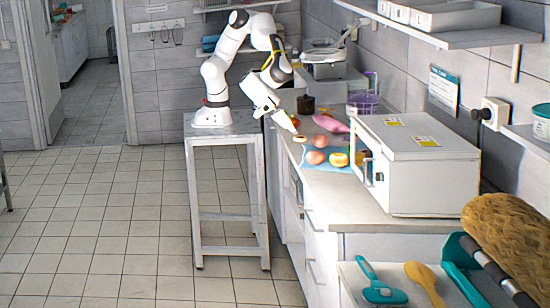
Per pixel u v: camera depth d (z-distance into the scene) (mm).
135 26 4601
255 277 2880
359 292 1467
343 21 3170
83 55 8604
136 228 3513
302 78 2909
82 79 7833
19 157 5082
